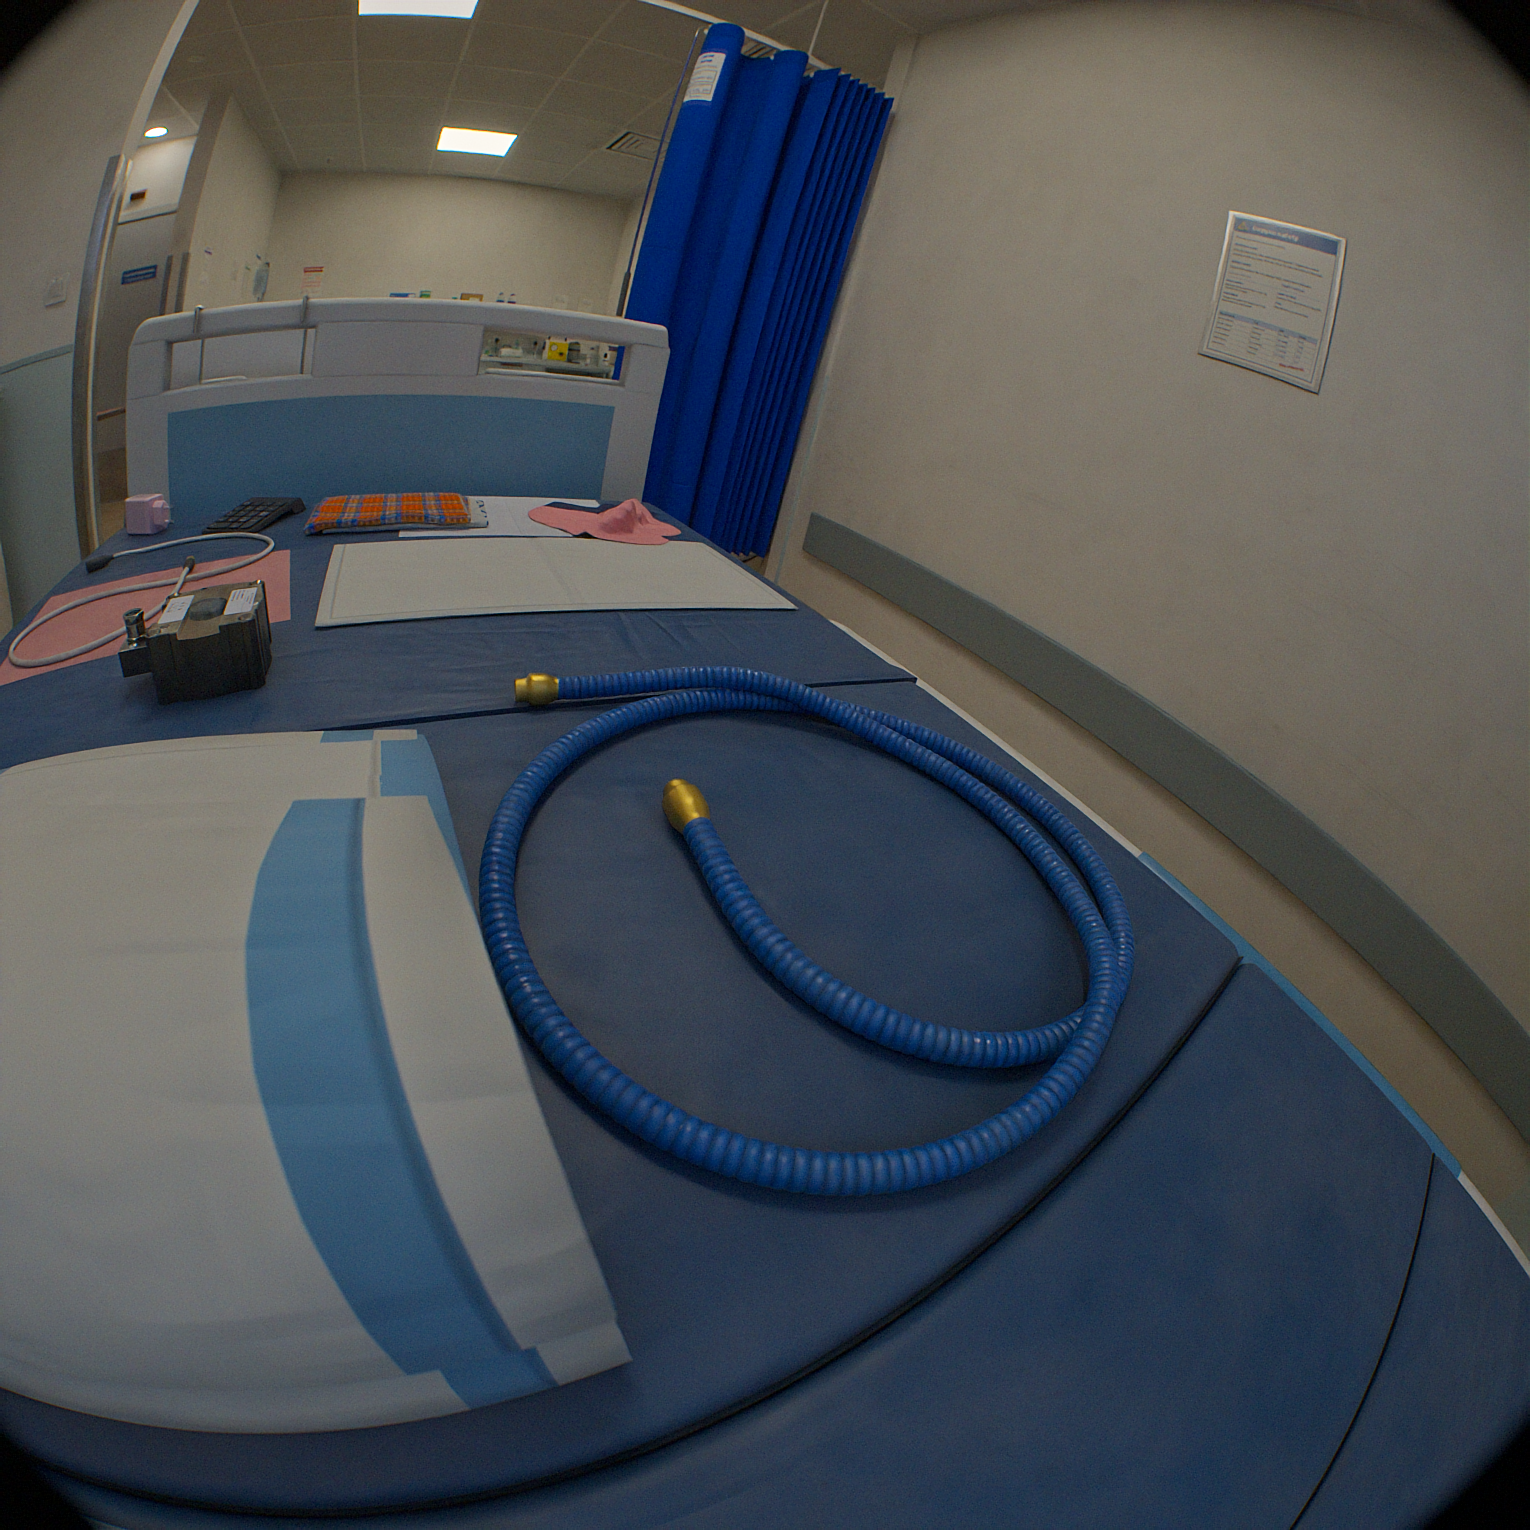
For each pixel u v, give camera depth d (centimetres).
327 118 183.0
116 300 171.6
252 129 157.1
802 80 138.0
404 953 9.1
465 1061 8.1
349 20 87.9
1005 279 141.7
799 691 41.2
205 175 134.3
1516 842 57.2
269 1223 5.4
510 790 27.8
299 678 33.3
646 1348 11.4
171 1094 5.4
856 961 25.7
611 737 36.0
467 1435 7.8
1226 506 109.0
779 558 252.7
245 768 16.6
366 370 66.3
